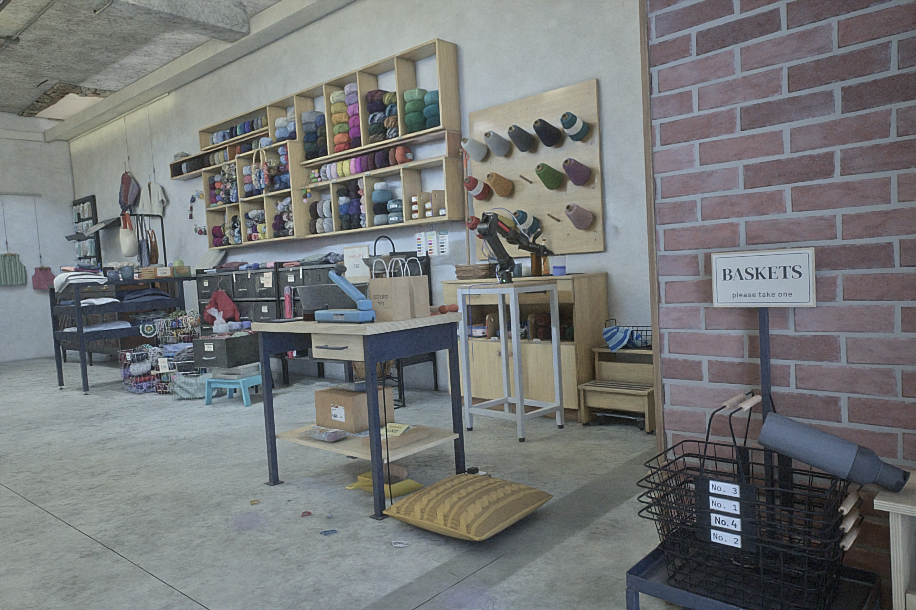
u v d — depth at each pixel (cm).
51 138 921.9
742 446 152.8
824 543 128.1
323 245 581.9
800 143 146.0
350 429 292.7
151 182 781.7
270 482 298.5
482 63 446.5
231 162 634.9
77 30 635.1
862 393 142.0
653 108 167.6
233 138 628.7
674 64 163.3
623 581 189.4
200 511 268.7
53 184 947.0
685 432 169.4
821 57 142.2
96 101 872.0
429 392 494.8
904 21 132.0
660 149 167.5
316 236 556.6
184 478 315.6
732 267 153.8
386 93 485.0
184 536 243.5
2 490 316.4
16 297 912.8
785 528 155.2
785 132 148.0
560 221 412.1
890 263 136.8
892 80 134.1
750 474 159.1
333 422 301.4
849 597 136.5
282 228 580.3
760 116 150.9
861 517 137.4
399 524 241.4
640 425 349.2
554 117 408.7
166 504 280.1
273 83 611.3
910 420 136.8
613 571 195.7
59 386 647.7
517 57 427.0
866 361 141.0
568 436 347.6
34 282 922.5
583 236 402.0
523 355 394.6
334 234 543.8
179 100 733.6
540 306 429.9
